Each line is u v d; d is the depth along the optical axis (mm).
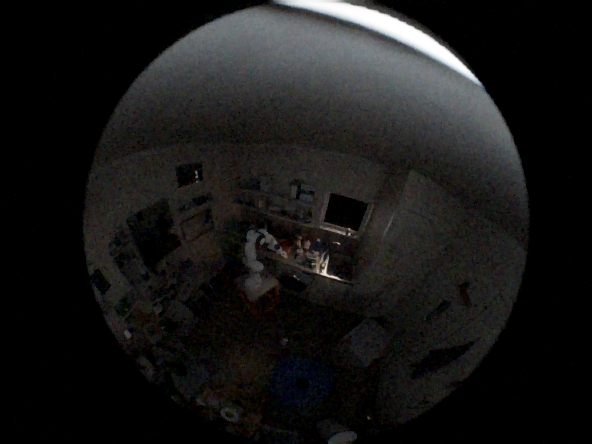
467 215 620
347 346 818
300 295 2028
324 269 1678
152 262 626
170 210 936
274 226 2280
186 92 89
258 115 396
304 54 69
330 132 588
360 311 1775
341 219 2026
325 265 1728
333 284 1611
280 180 1875
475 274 359
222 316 1396
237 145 1671
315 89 183
